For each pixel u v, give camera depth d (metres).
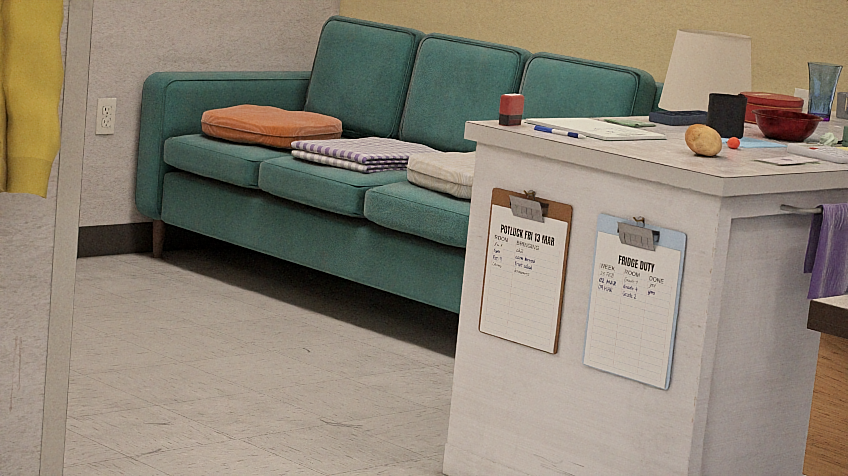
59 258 3.053
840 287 4.167
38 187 2.859
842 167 4.228
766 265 4.141
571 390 4.255
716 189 3.930
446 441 4.799
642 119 4.750
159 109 6.420
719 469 4.165
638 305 4.101
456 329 5.973
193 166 6.284
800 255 4.218
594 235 4.185
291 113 6.415
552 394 4.294
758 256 4.115
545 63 6.040
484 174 4.398
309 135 6.273
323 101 6.670
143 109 6.467
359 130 6.570
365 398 5.113
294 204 6.064
